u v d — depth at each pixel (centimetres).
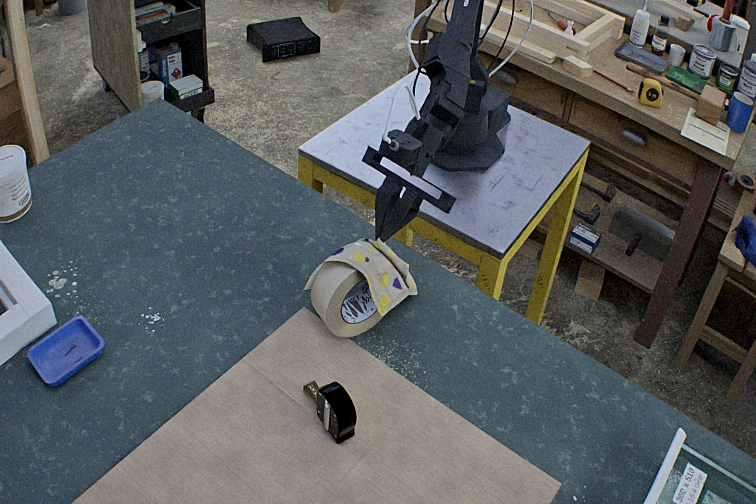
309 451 88.7
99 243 115.2
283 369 98.5
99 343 96.6
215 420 90.7
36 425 86.0
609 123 204.5
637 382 218.0
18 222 117.2
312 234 122.1
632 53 221.3
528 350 106.2
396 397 96.7
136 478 82.3
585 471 90.2
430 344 105.5
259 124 313.6
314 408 94.0
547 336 108.8
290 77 350.3
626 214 237.6
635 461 91.7
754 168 334.7
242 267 114.2
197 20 275.0
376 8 431.5
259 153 295.9
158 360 97.8
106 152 135.9
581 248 230.9
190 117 148.1
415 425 93.4
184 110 288.0
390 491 85.4
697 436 95.4
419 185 131.3
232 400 93.5
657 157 198.6
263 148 299.1
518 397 99.1
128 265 111.9
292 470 86.3
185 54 303.3
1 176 110.7
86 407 89.8
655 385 217.5
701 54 208.5
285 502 82.7
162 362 97.6
